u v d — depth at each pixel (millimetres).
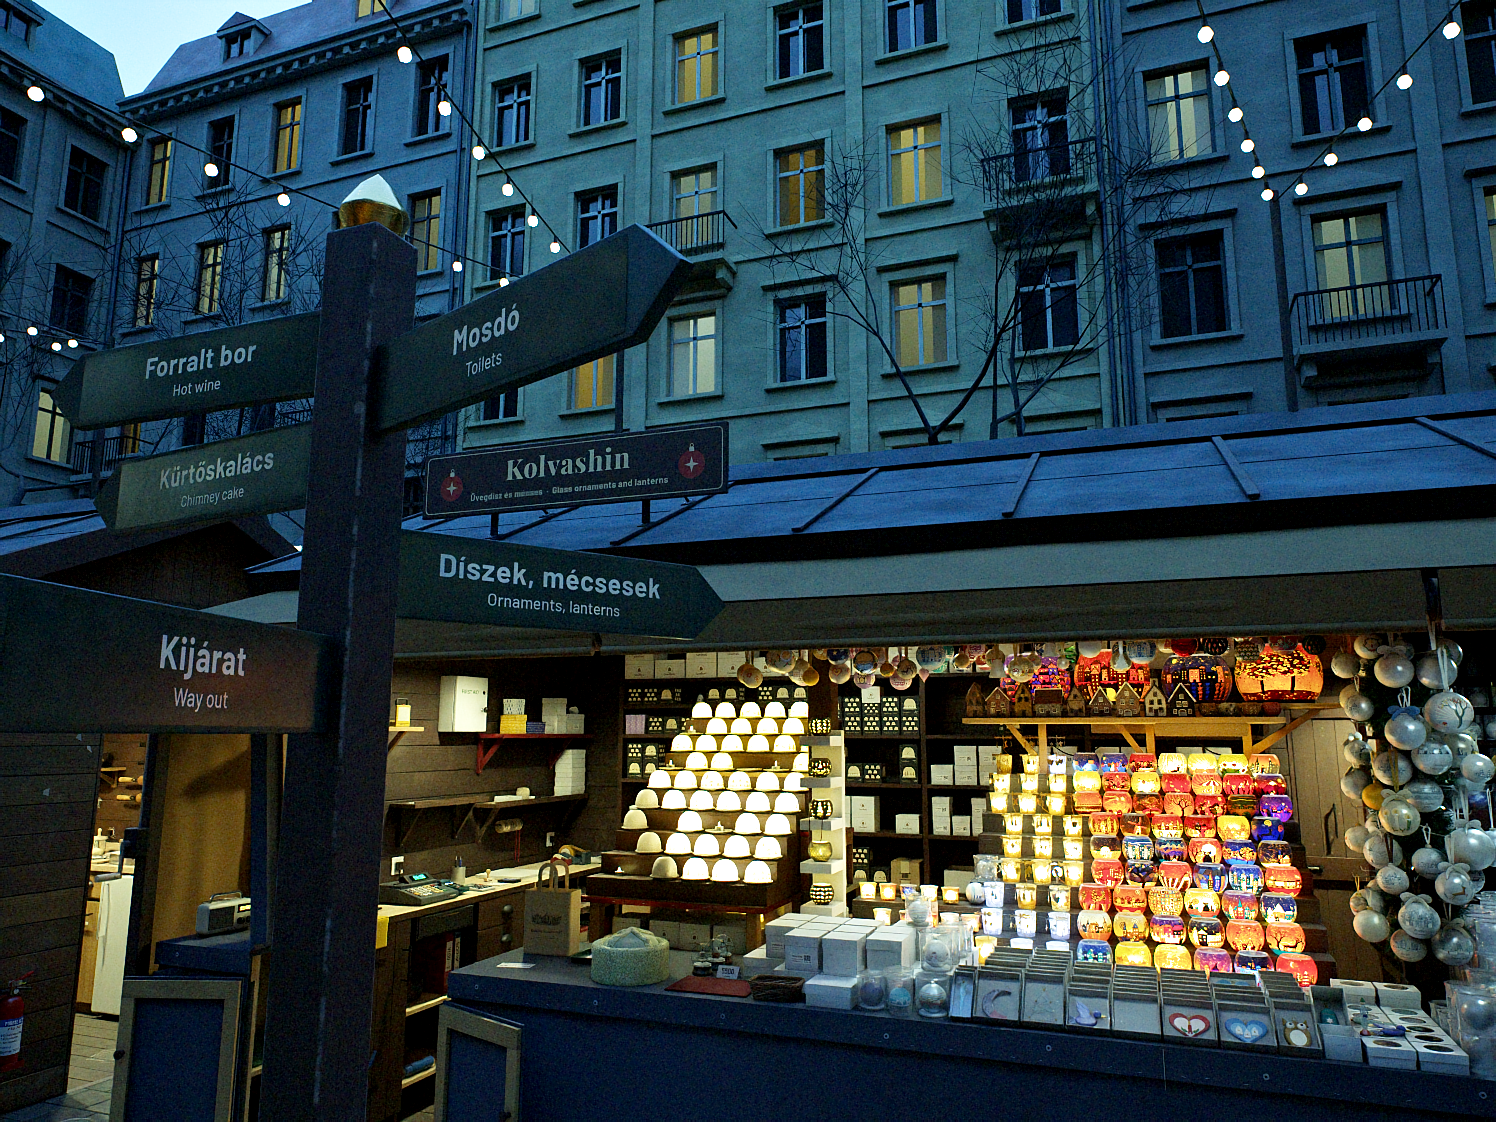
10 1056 4477
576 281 968
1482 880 2828
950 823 5570
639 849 4172
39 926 4739
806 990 2995
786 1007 2968
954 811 5761
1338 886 5056
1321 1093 2466
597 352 941
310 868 1111
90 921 6242
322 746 1132
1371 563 2470
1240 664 4126
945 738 5597
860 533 3607
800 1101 2925
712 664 6189
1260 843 3596
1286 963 3078
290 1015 1090
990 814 4127
